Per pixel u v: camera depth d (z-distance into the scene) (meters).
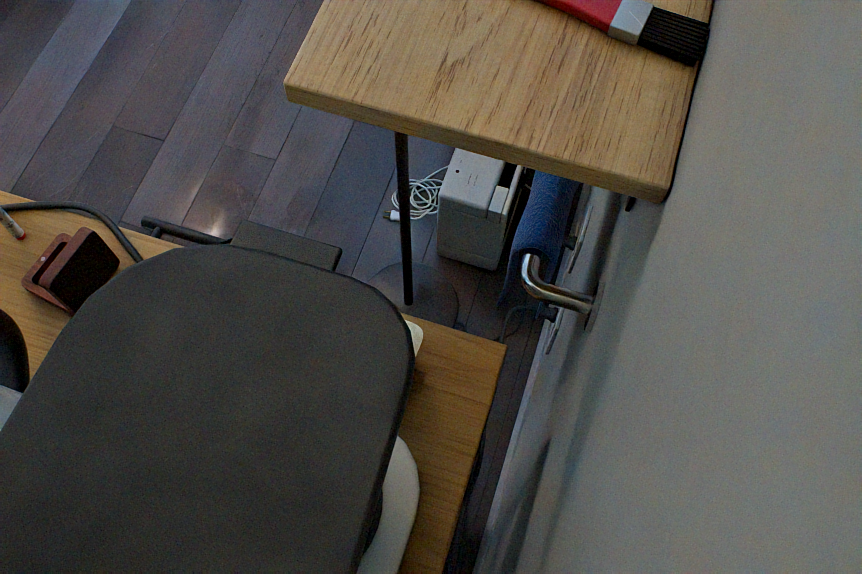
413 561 0.626
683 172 0.397
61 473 0.356
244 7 1.948
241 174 1.751
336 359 0.379
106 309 0.388
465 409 0.677
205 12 1.940
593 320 0.634
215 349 0.380
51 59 1.877
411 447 0.663
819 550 0.127
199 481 0.355
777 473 0.154
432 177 1.753
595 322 0.628
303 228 1.697
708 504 0.193
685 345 0.272
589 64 0.453
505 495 1.299
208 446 0.361
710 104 0.375
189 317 0.387
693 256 0.305
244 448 0.361
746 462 0.174
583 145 0.430
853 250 0.150
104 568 0.339
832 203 0.169
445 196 1.446
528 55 0.455
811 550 0.130
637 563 0.247
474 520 1.453
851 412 0.130
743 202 0.250
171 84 1.850
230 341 0.382
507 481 1.383
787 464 0.151
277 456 0.360
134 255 0.726
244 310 0.389
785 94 0.237
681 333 0.285
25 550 0.342
